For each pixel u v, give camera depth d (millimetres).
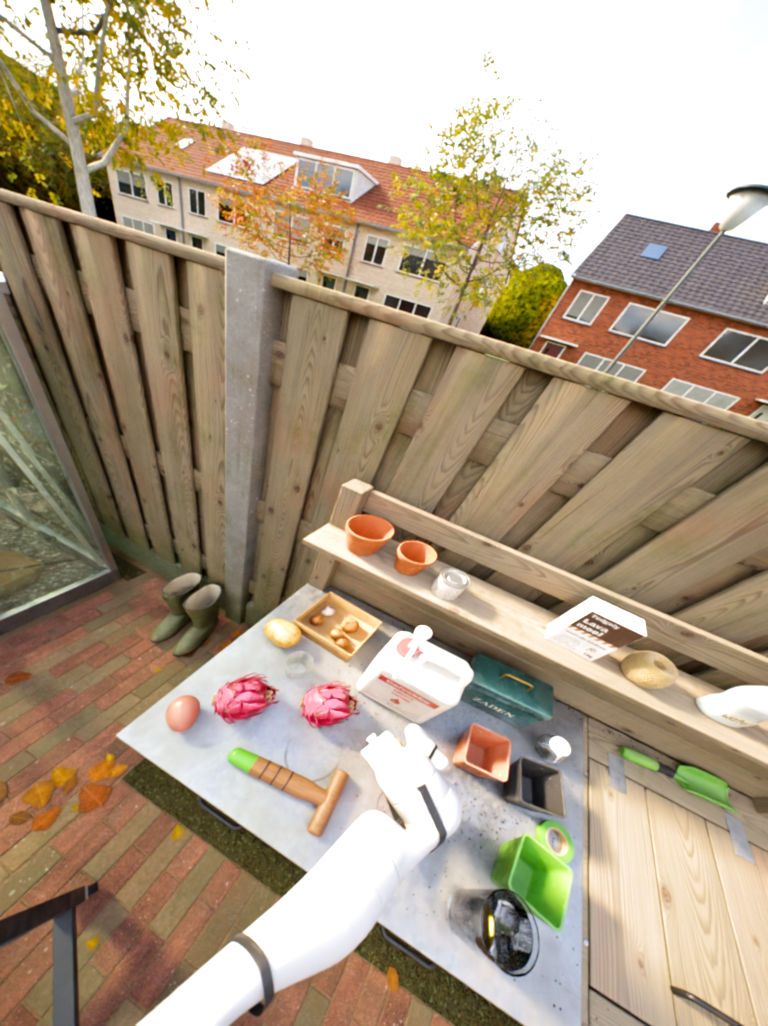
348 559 761
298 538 1158
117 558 1900
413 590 730
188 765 625
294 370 762
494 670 828
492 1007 951
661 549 653
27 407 1394
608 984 532
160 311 823
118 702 1332
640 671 642
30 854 972
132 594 1736
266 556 1286
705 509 582
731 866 711
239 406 862
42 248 863
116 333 929
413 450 754
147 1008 824
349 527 774
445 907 556
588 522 682
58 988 724
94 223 751
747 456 541
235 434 929
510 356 566
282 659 841
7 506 1877
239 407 864
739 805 824
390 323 616
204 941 924
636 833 718
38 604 1478
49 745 1176
